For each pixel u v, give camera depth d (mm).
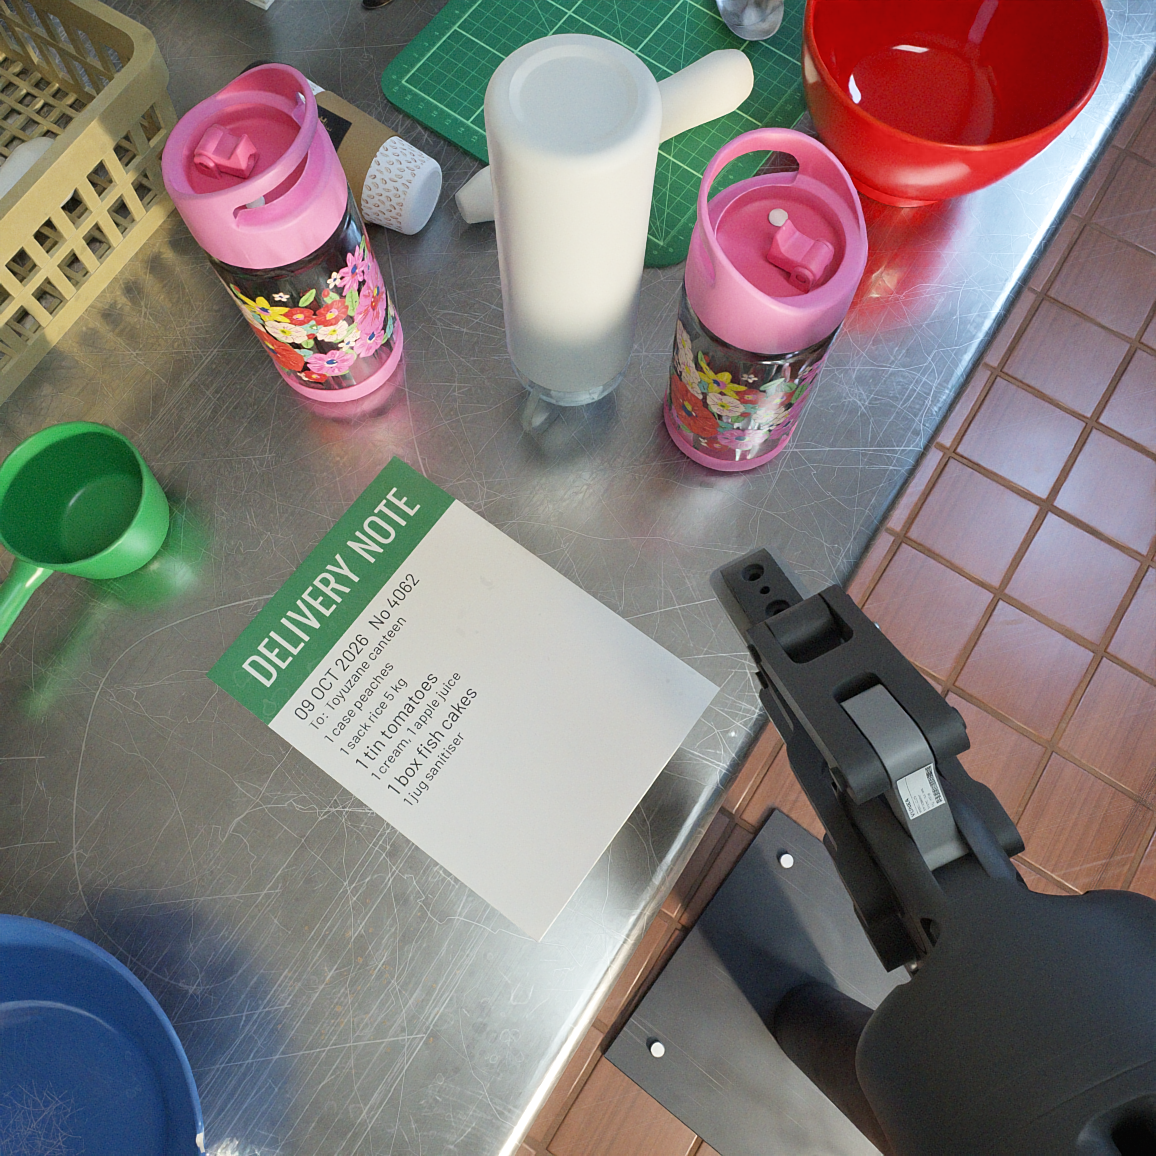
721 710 477
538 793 466
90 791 470
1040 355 1526
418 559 499
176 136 391
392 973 446
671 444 517
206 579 499
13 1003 431
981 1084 172
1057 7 504
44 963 410
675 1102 1230
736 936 1284
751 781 1351
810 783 230
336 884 457
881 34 548
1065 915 183
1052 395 1507
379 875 458
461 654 485
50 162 463
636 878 456
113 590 498
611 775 468
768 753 1361
